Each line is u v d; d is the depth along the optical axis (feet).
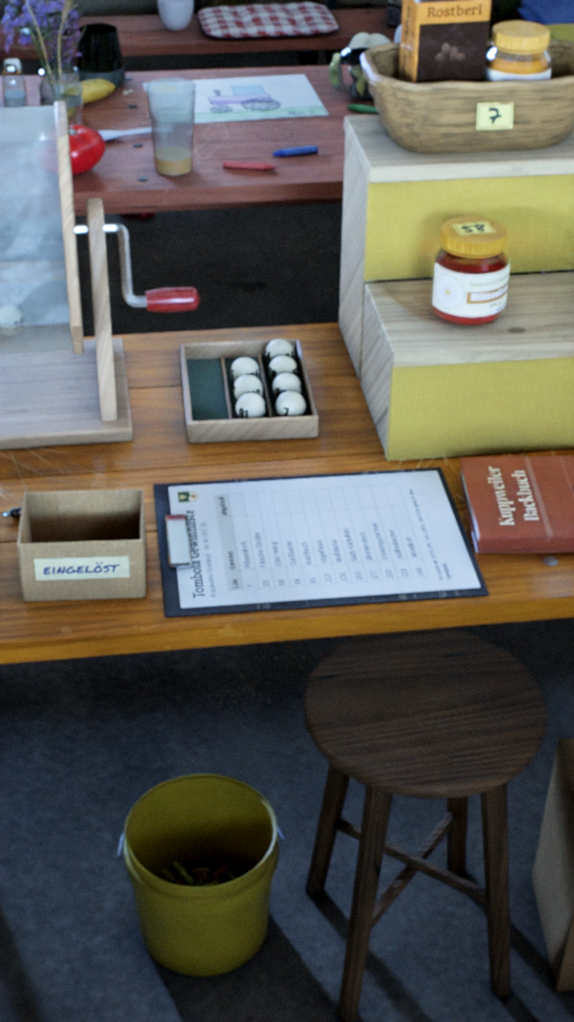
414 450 5.488
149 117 7.586
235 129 8.256
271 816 6.609
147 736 7.914
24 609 4.766
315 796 7.567
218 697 8.171
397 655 6.215
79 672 8.329
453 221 5.359
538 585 4.895
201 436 5.570
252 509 5.213
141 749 7.833
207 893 6.292
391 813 7.477
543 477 5.292
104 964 6.705
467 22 5.352
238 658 8.440
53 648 4.669
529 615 4.866
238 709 8.093
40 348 5.496
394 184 5.484
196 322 11.761
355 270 5.880
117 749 7.831
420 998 6.572
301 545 5.041
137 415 5.750
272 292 12.203
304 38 12.632
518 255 5.721
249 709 8.094
